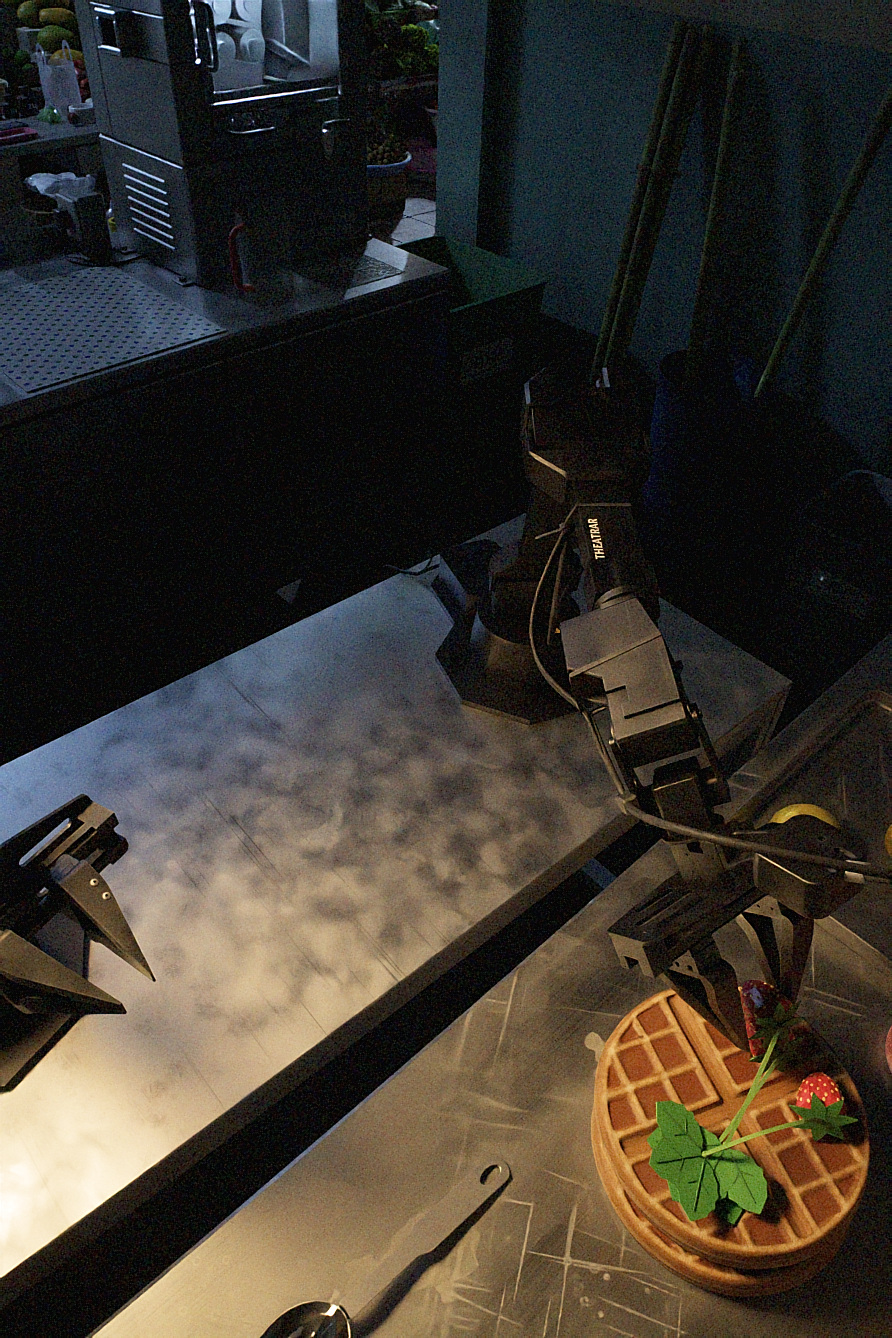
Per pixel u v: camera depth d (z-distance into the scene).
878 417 2.111
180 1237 1.310
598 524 0.672
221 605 2.047
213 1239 0.575
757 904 0.584
